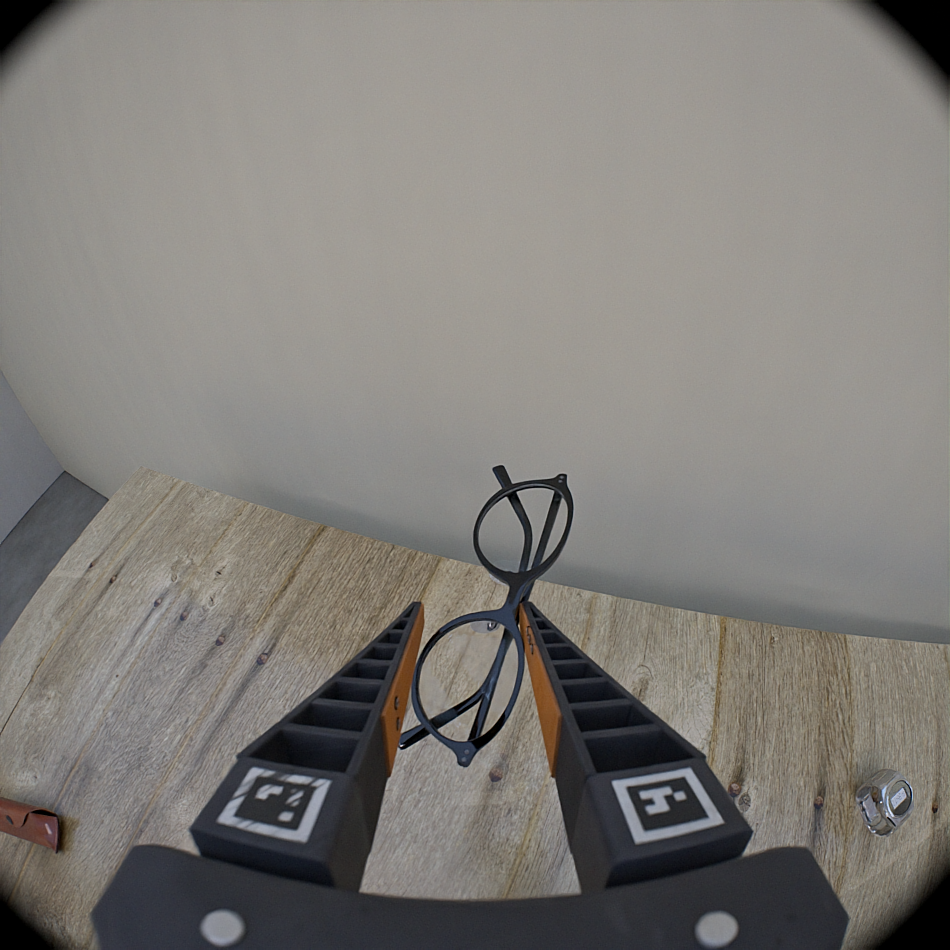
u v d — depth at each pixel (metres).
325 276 0.463
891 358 0.268
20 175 0.486
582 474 0.524
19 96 0.331
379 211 0.385
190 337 0.636
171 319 0.623
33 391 1.370
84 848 0.227
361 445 0.651
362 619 0.433
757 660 0.347
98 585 0.480
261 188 0.402
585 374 0.431
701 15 0.165
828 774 0.247
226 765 0.321
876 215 0.203
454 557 0.767
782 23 0.139
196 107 0.337
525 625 0.164
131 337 0.712
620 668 0.369
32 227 0.594
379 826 0.286
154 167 0.413
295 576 0.477
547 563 0.183
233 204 0.428
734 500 0.455
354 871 0.059
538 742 0.330
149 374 0.777
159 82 0.315
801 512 0.422
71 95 0.333
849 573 0.441
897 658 0.299
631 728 0.084
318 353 0.553
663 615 0.400
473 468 0.592
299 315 0.518
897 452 0.316
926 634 0.432
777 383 0.345
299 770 0.069
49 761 0.290
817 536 0.431
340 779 0.068
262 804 0.058
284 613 0.443
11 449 1.684
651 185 0.282
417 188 0.355
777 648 0.350
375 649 0.137
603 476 0.513
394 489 0.696
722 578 0.547
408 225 0.386
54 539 1.650
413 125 0.311
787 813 0.236
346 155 0.349
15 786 0.253
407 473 0.654
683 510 0.497
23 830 0.206
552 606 0.425
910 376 0.265
